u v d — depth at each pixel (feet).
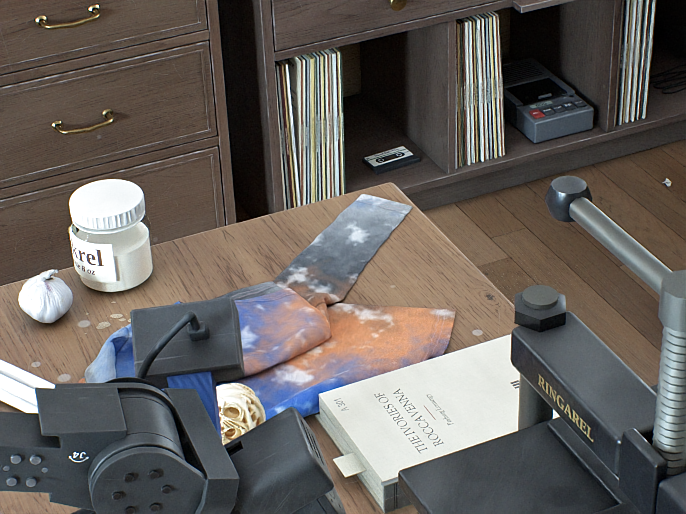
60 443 2.890
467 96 10.081
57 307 4.919
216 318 3.234
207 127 9.167
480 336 4.835
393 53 10.574
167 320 3.237
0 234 8.934
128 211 4.965
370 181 10.235
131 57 8.746
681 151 11.033
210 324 3.230
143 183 9.170
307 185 9.892
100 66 8.682
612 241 3.254
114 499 2.904
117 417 2.929
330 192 9.995
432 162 10.414
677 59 11.565
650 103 11.001
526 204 10.509
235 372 3.242
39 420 2.940
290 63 9.593
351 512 4.190
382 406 4.423
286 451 3.038
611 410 3.402
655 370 8.938
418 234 5.340
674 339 3.105
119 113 8.876
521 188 10.687
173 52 8.830
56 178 8.910
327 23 9.296
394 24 9.512
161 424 2.969
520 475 3.644
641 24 10.407
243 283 5.128
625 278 9.729
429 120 10.314
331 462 4.364
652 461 3.212
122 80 8.781
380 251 5.259
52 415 2.903
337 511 3.098
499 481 3.630
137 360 3.212
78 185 8.993
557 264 9.888
